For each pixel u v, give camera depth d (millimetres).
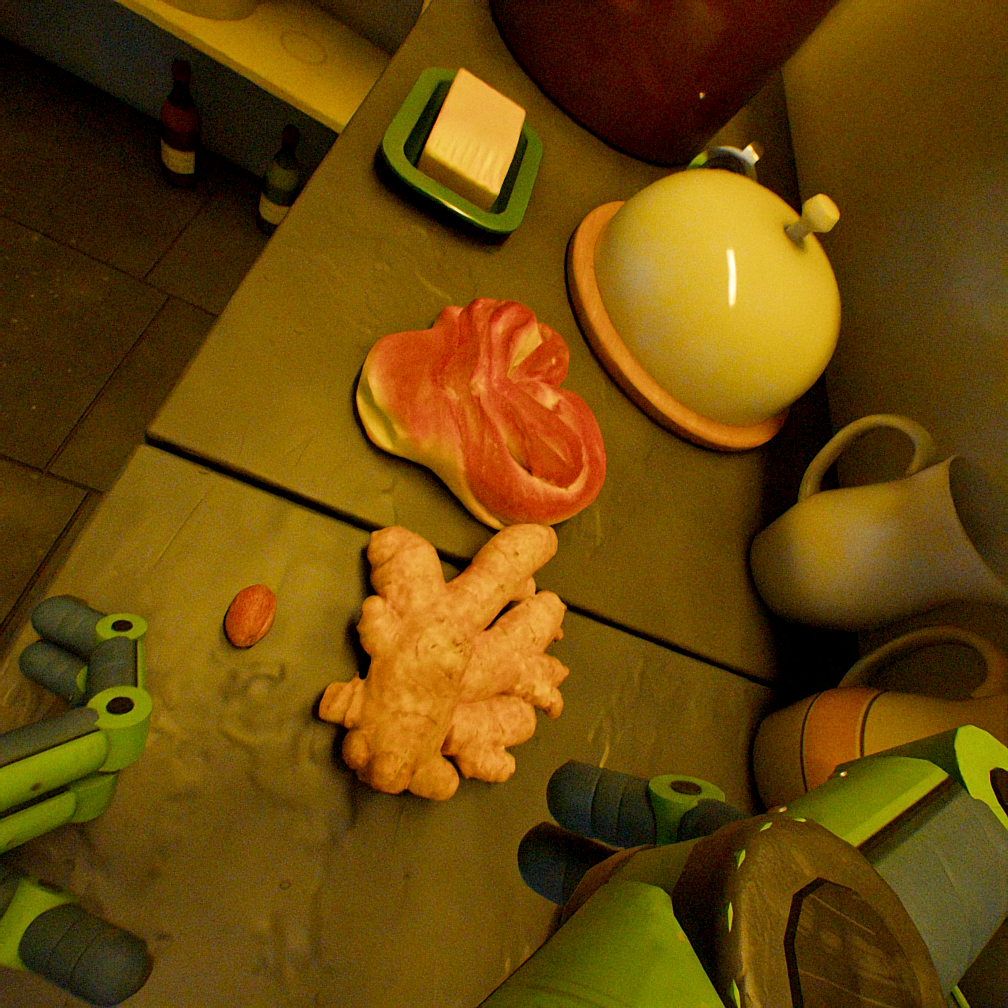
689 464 425
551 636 282
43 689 204
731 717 353
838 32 829
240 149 1304
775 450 489
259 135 1264
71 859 190
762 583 399
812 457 514
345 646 260
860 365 550
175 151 1156
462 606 258
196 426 265
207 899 203
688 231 376
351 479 292
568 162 506
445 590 264
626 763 306
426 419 284
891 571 325
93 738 143
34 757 132
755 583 406
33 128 1133
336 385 309
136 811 203
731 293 368
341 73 979
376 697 230
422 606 253
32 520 891
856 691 318
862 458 507
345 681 254
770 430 464
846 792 54
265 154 1302
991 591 296
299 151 1278
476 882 248
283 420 287
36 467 921
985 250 477
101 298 1072
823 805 52
